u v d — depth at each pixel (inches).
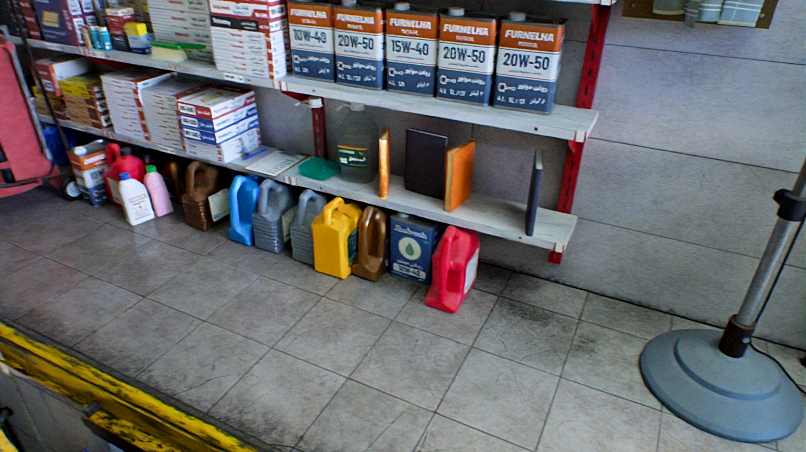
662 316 74.60
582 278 78.65
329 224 77.13
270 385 63.46
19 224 94.14
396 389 63.10
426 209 74.63
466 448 56.39
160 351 68.07
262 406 60.83
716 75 59.64
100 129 99.33
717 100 60.69
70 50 92.67
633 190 69.51
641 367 65.74
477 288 79.65
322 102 84.56
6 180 89.46
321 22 71.23
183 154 91.80
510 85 64.32
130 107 92.94
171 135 91.51
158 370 65.32
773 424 57.26
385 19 68.51
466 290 76.90
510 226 70.92
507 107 65.71
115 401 61.52
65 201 101.38
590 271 77.56
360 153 78.21
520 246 80.89
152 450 59.28
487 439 57.36
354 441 56.99
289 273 82.47
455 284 74.59
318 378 64.46
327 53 73.00
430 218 74.67
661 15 57.00
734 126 61.10
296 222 82.94
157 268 83.30
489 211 74.29
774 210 63.20
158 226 93.95
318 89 73.26
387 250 80.80
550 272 80.61
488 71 64.54
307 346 69.05
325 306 75.87
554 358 67.59
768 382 59.02
